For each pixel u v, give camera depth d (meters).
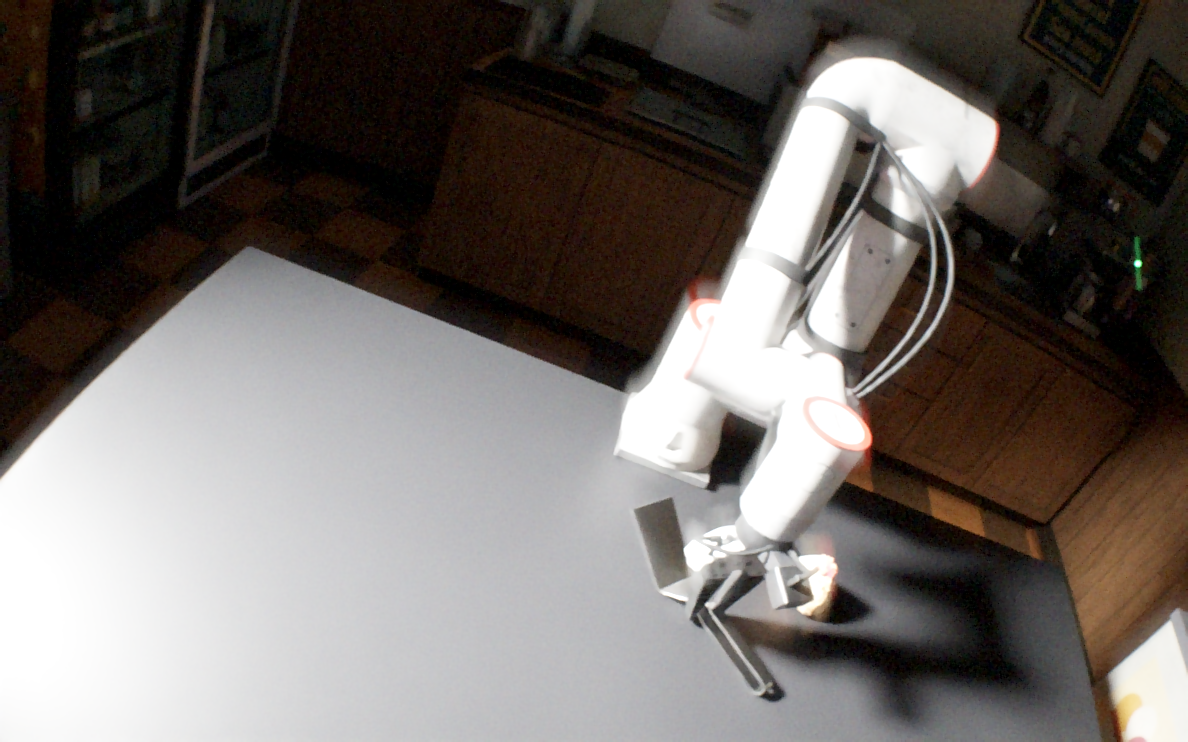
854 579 1.033
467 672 0.731
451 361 1.104
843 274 0.912
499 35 2.743
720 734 0.766
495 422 1.037
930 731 0.847
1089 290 2.410
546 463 1.010
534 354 2.669
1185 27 1.973
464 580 0.820
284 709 0.620
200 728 0.566
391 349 1.078
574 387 1.156
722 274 2.486
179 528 0.721
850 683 0.878
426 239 2.606
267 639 0.670
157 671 0.588
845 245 0.965
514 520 0.914
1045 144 2.312
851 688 0.871
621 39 2.677
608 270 2.560
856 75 0.782
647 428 1.052
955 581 1.105
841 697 0.856
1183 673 1.199
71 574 0.614
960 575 1.121
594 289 2.614
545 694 0.741
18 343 1.793
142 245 2.369
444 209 2.522
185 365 0.902
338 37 2.832
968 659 0.973
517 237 2.548
